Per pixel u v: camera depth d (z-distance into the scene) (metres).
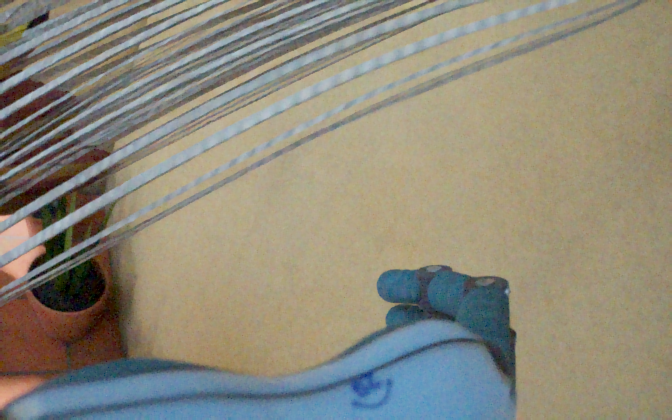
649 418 0.203
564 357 0.255
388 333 0.074
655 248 0.213
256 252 0.606
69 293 1.197
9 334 1.209
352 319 0.434
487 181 0.318
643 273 0.218
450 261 0.342
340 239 0.458
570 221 0.262
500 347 0.080
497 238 0.308
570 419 0.244
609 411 0.223
